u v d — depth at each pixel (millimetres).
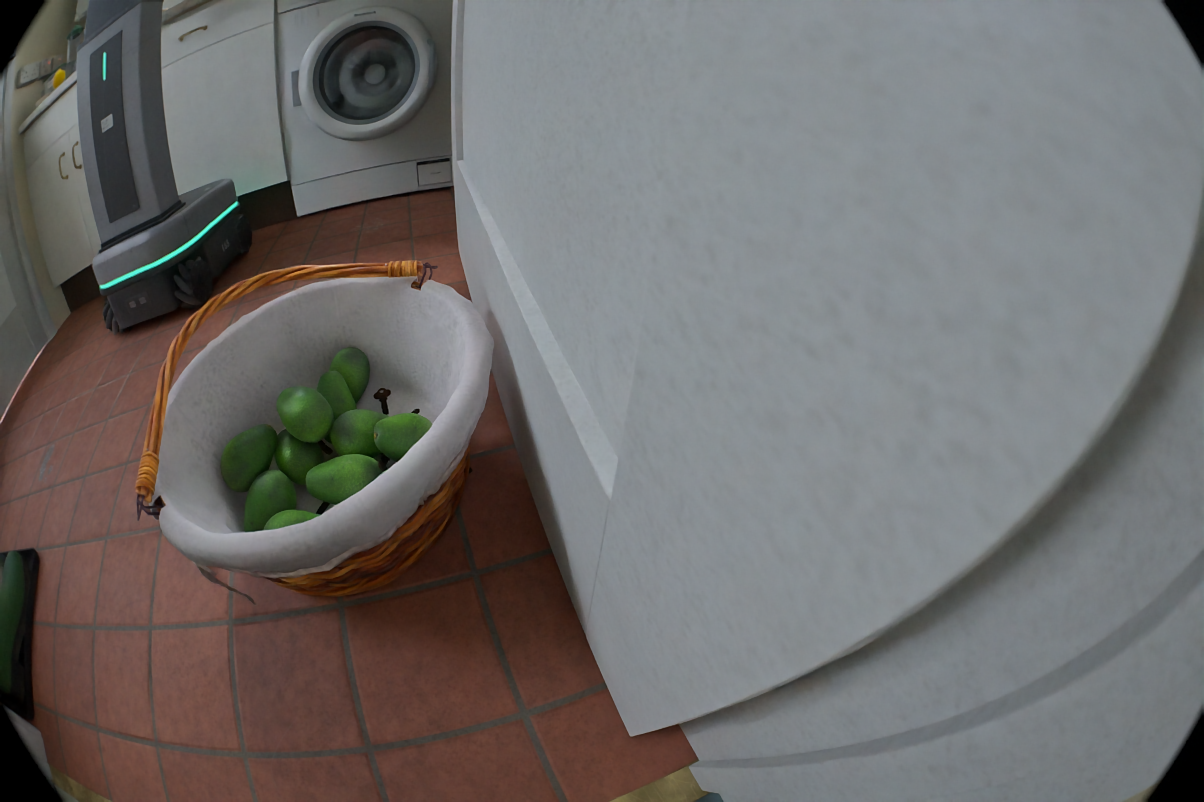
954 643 76
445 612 355
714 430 102
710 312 94
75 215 503
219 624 276
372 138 1049
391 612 344
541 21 191
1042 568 53
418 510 323
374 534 252
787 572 83
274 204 1054
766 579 90
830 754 116
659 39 103
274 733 216
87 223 564
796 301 69
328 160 1041
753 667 99
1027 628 55
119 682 152
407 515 290
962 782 51
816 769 116
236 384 384
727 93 69
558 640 349
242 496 362
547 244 260
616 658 253
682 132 87
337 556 250
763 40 56
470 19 448
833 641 69
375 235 997
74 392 432
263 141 873
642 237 145
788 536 81
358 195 1169
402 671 303
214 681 227
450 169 1262
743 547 98
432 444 289
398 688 289
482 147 458
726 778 197
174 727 162
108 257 456
